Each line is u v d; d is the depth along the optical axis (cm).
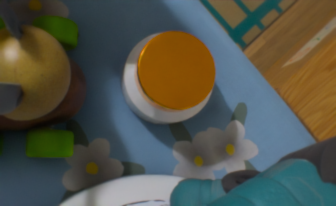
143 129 29.2
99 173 28.2
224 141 30.3
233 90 31.0
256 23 131.3
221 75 30.9
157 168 29.0
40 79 20.1
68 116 26.0
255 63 130.0
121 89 29.0
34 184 27.2
